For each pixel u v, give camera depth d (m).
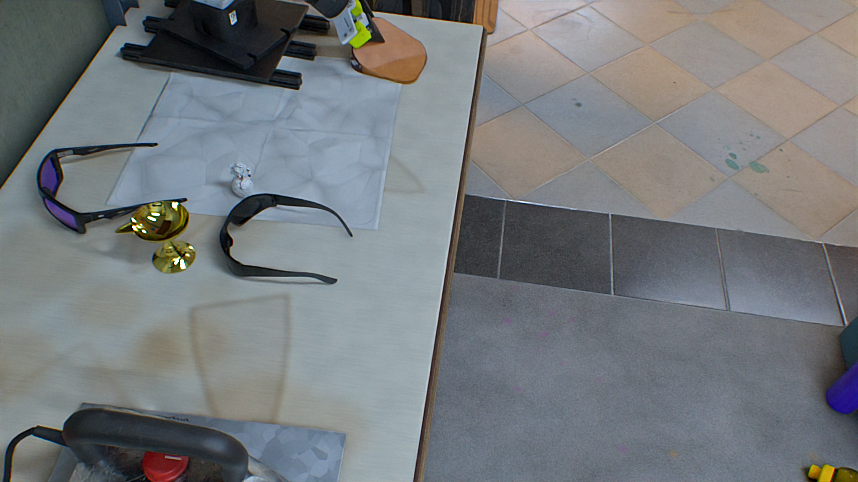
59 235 0.897
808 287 1.936
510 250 1.958
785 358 1.790
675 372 1.747
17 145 0.986
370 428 0.760
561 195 2.100
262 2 1.193
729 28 2.696
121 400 0.764
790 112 2.402
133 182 0.959
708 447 1.628
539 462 1.583
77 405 0.757
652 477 1.576
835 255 2.014
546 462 1.584
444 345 1.757
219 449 0.596
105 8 1.152
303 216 0.939
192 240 0.905
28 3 0.967
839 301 1.913
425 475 1.550
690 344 1.800
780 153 2.270
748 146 2.282
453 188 0.987
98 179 0.960
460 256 1.935
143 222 0.843
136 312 0.833
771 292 1.919
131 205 0.934
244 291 0.860
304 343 0.820
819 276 1.963
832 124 2.375
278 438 0.735
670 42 2.617
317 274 0.851
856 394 1.630
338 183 0.980
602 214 2.062
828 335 1.841
